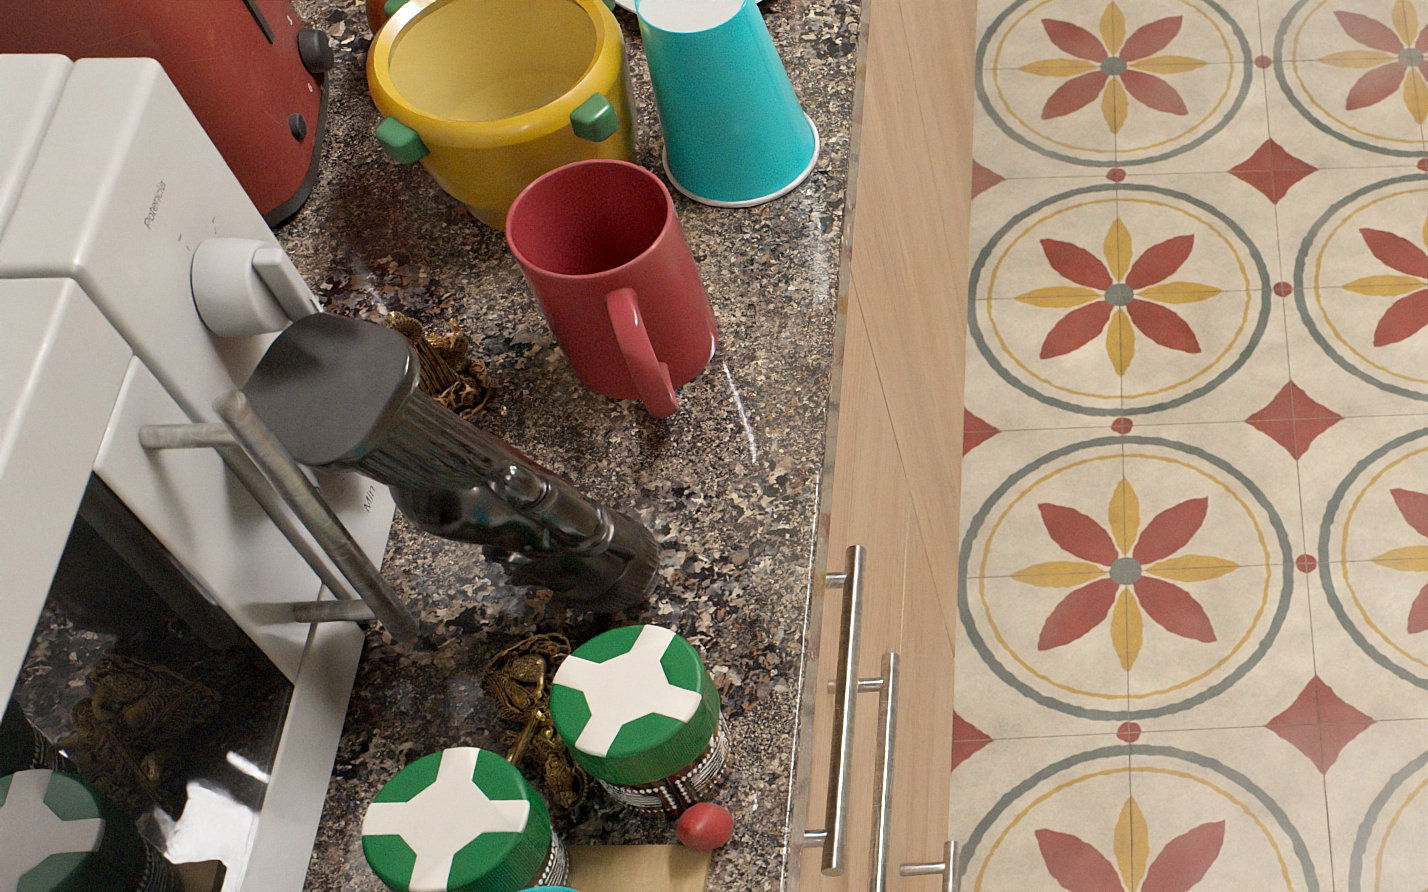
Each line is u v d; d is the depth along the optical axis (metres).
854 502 1.258
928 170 1.725
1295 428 2.105
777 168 1.042
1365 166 2.333
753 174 1.035
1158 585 1.986
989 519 2.028
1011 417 2.106
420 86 1.009
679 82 0.984
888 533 1.396
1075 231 2.264
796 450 0.956
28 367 0.639
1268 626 1.960
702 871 0.824
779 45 1.120
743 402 0.972
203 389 0.742
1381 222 2.282
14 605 0.620
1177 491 2.054
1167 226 2.271
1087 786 1.854
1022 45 2.442
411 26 0.996
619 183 0.943
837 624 1.178
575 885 0.819
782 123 1.029
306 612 0.805
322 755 0.826
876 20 1.455
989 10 2.477
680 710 0.788
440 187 1.051
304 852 0.806
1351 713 1.905
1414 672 1.933
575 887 0.818
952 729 1.886
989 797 1.845
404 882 0.739
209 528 0.741
